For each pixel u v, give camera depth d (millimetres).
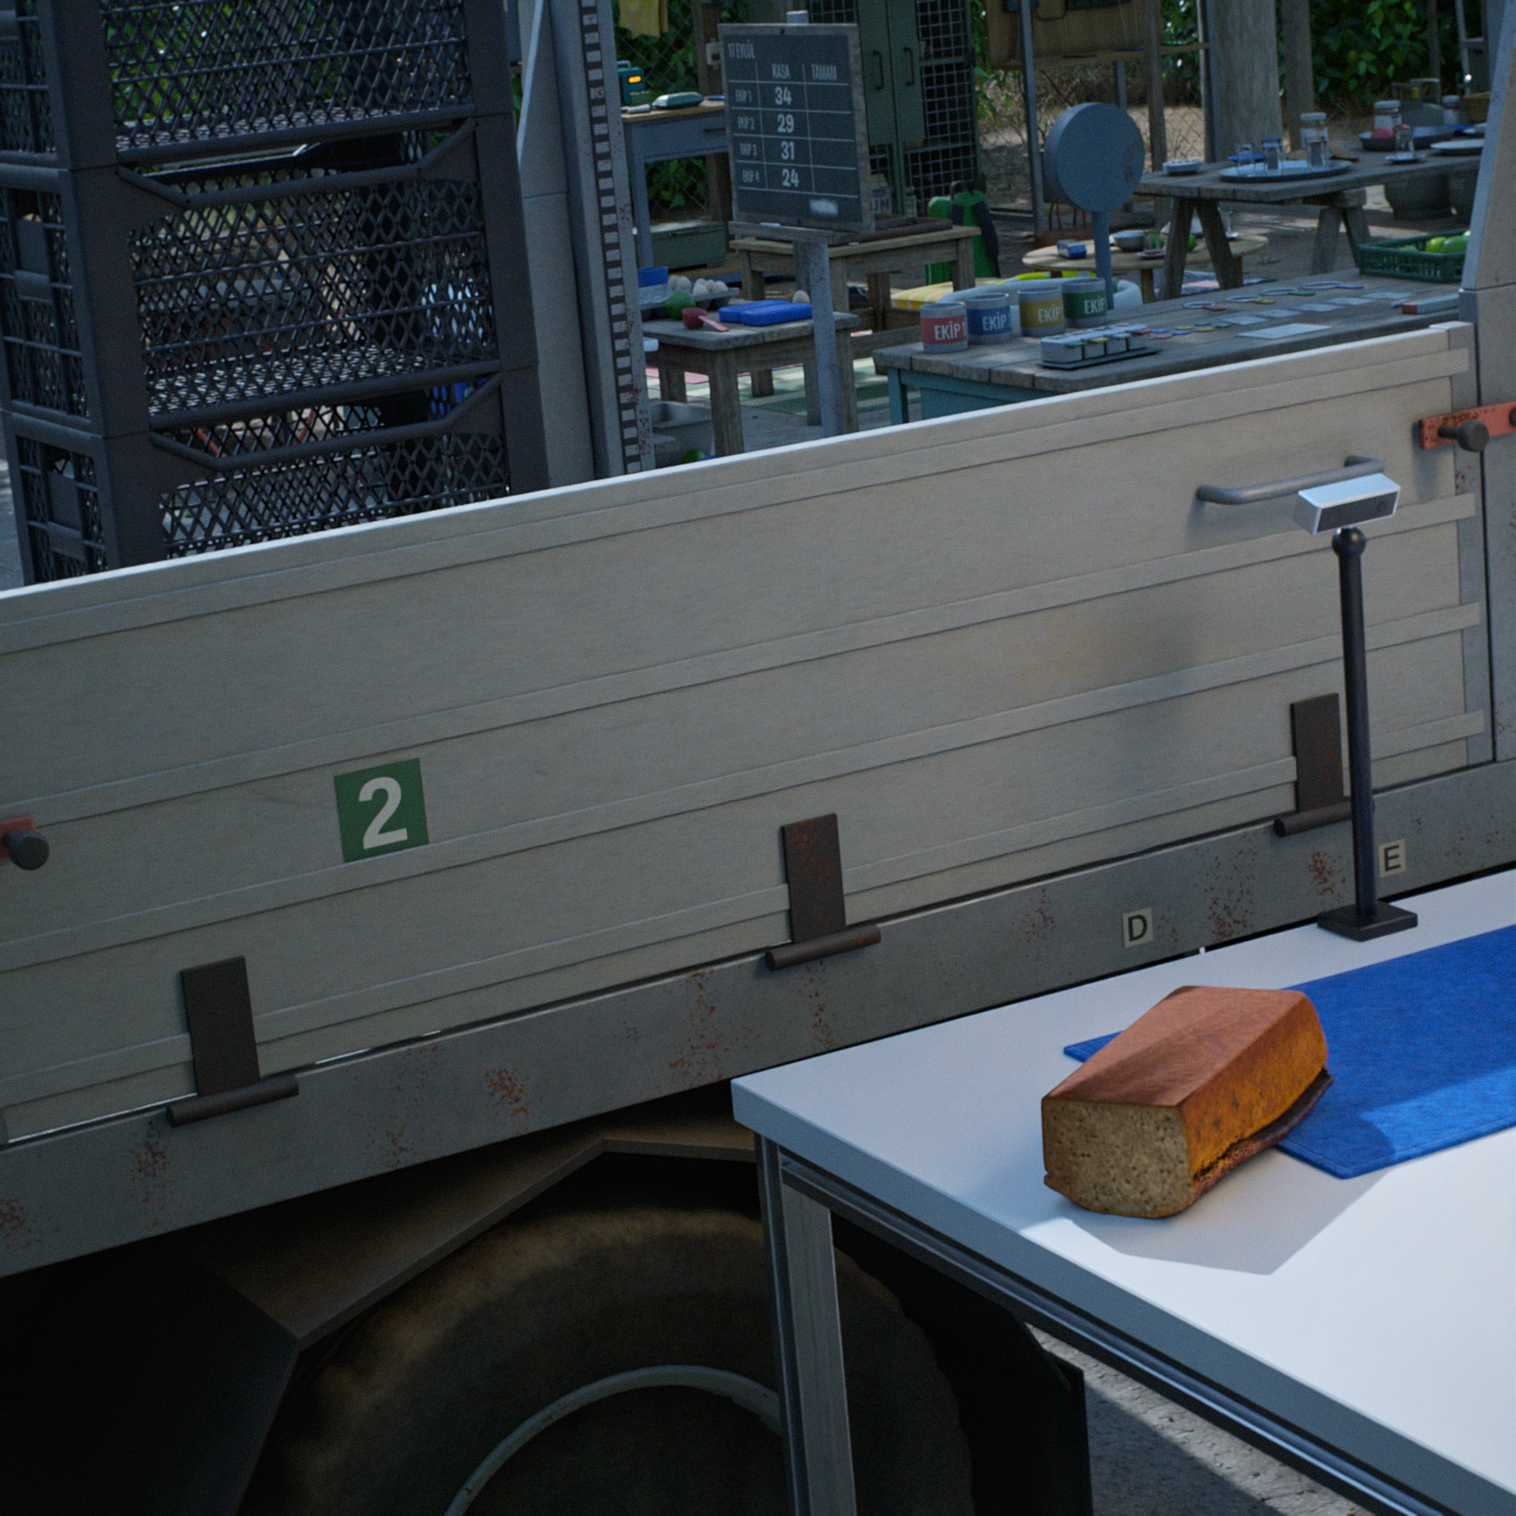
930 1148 2594
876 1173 2593
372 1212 2938
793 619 2898
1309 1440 2186
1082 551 3027
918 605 2955
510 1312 2914
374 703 2728
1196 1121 2407
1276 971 2909
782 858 2932
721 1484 3097
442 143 4084
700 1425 3075
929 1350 3142
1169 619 3084
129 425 3956
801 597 2898
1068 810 3065
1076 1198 2453
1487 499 3238
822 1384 2817
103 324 3921
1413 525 3195
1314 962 2922
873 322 11835
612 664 2823
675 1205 3036
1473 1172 2456
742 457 2858
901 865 2985
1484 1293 2260
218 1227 3015
